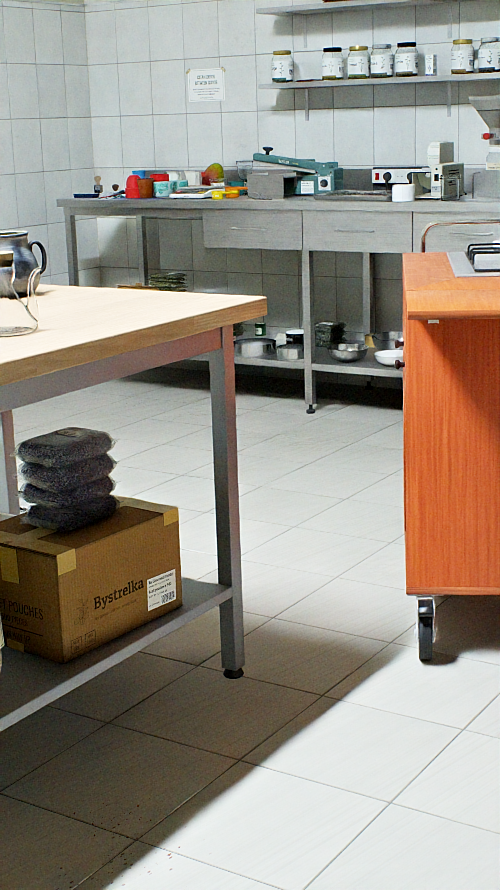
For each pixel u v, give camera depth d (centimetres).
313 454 481.8
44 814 236.0
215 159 616.5
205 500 427.9
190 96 615.9
